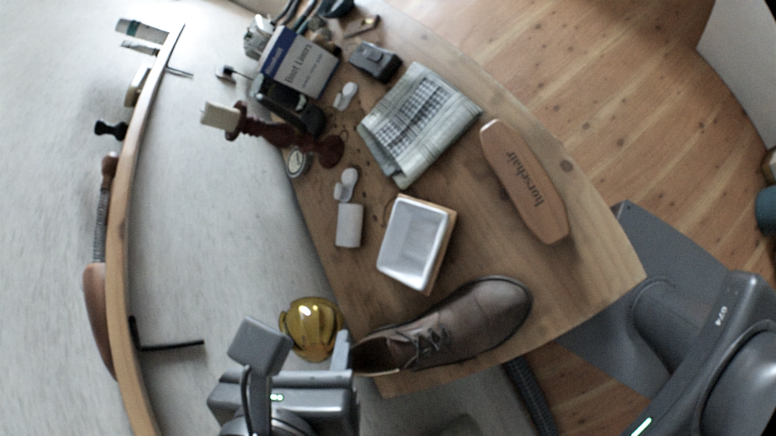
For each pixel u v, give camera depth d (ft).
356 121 1.660
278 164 2.171
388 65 1.417
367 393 1.379
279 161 2.207
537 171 0.866
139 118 0.713
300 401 0.451
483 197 1.132
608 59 2.274
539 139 0.983
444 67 1.291
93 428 0.288
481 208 1.134
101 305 0.395
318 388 0.504
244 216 1.574
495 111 1.113
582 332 1.755
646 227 1.481
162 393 0.635
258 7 4.757
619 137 2.289
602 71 2.361
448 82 1.215
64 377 0.308
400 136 1.362
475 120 1.153
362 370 1.218
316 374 0.550
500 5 3.277
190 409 0.681
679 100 1.606
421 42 1.394
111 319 0.367
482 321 0.943
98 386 0.424
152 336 0.753
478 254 1.124
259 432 0.319
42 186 0.511
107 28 1.141
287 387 0.503
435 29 4.070
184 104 1.653
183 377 0.753
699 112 1.388
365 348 1.342
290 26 2.551
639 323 1.263
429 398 1.681
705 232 1.414
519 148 0.913
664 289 1.145
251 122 1.212
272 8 4.966
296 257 1.707
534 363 2.729
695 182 1.543
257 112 2.403
